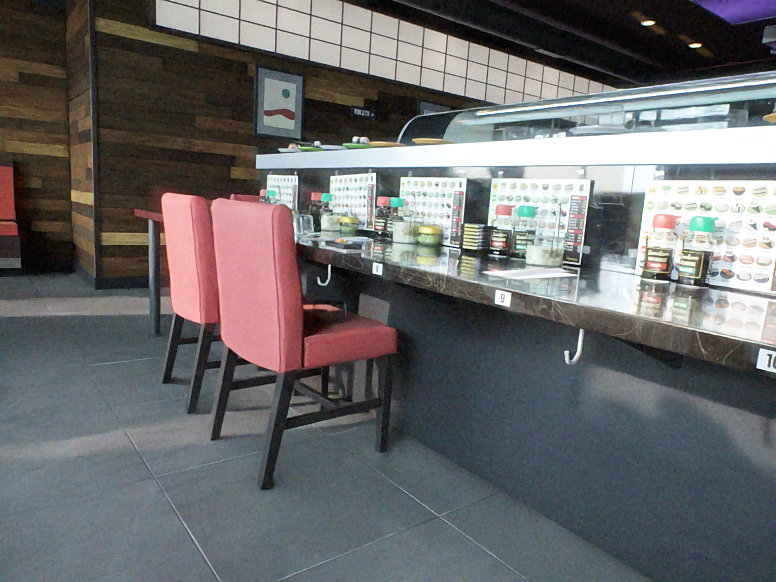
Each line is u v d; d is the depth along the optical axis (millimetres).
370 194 2152
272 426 1601
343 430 2065
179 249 2102
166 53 4430
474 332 1759
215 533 1399
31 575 1212
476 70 6385
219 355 2889
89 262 4641
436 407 1923
